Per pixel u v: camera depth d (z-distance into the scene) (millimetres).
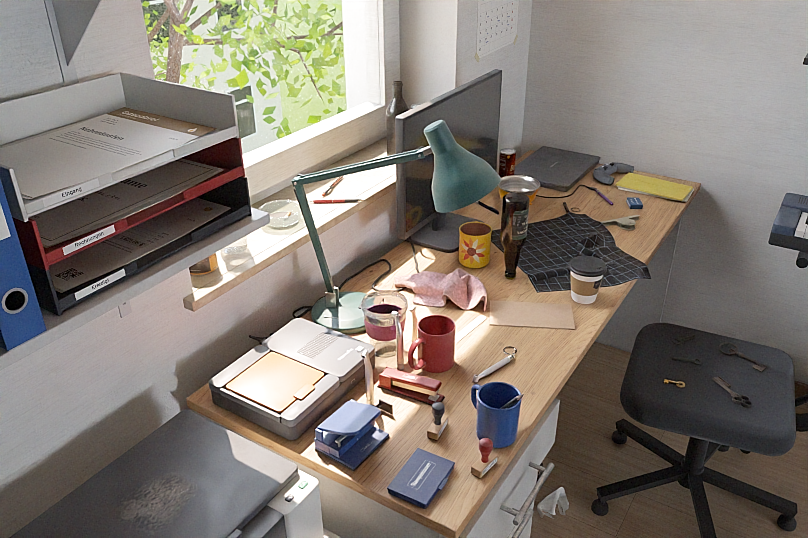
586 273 1698
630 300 2722
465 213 2220
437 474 1248
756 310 2538
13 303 869
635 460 2310
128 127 1075
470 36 2189
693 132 2398
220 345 1580
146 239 1041
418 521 1201
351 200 1845
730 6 2182
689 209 2515
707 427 1794
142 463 1230
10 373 1161
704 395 1867
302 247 1742
